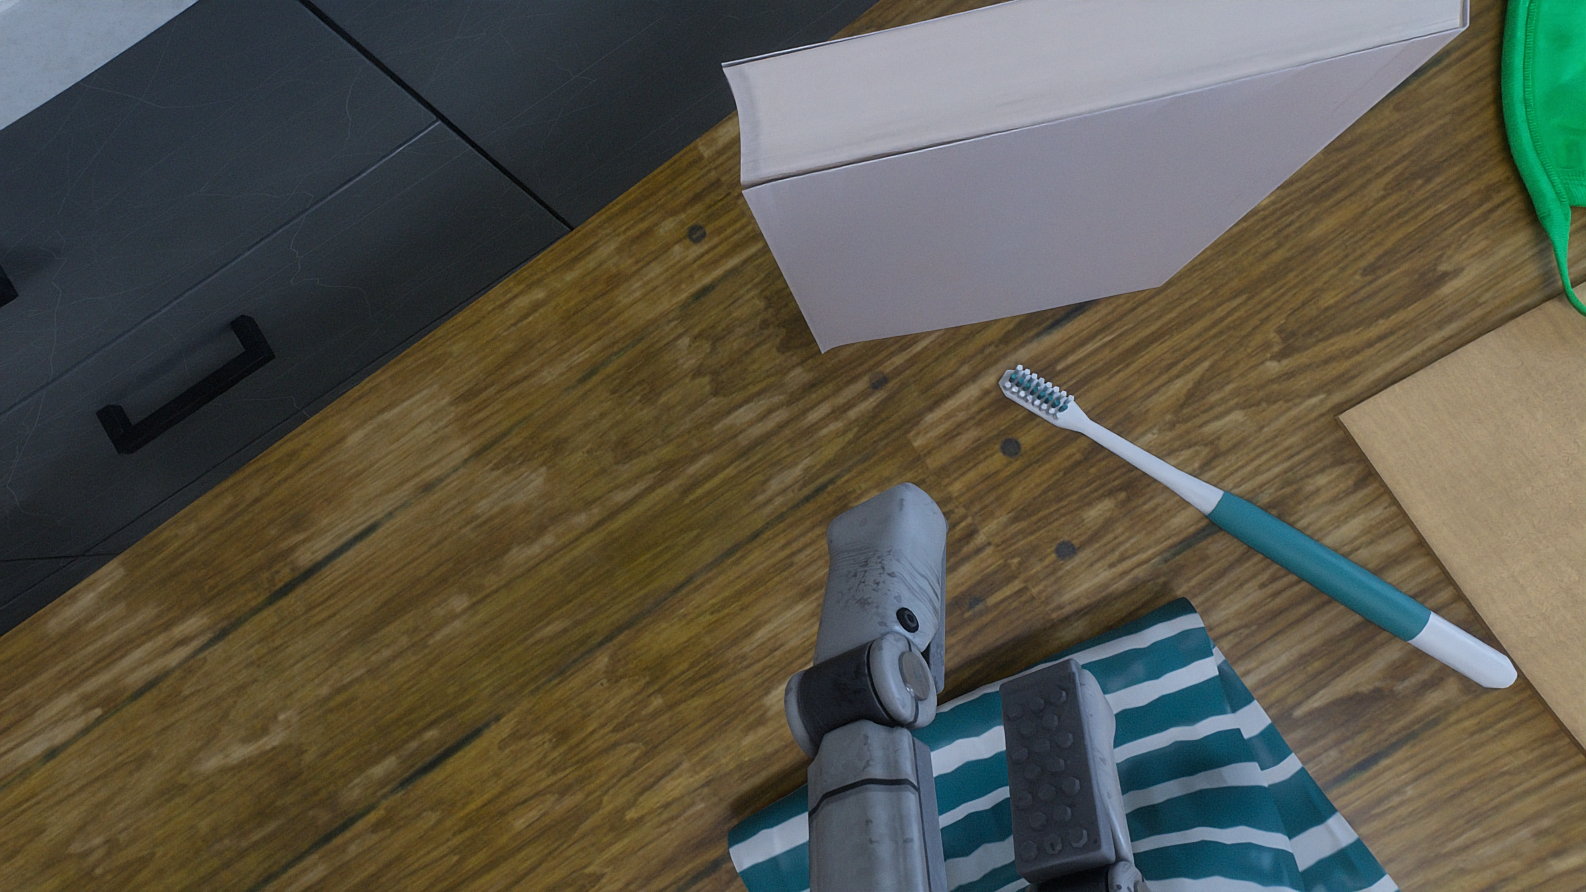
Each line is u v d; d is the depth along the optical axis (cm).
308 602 38.6
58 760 39.4
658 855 36.0
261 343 57.0
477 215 61.9
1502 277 33.8
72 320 49.4
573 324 38.1
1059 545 35.0
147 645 39.3
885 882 10.1
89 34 33.7
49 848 39.1
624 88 58.5
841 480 36.2
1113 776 15.3
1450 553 32.9
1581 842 32.2
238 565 39.1
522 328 38.4
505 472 38.0
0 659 40.1
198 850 38.3
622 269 38.1
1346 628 33.5
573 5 49.3
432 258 63.5
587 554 37.3
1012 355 35.7
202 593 39.2
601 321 38.0
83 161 40.9
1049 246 26.3
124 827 38.8
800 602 36.0
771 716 35.8
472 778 37.1
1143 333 35.2
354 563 38.5
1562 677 32.2
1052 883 14.5
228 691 38.7
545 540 37.5
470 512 38.0
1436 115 34.5
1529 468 32.8
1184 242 28.9
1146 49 17.3
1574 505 32.6
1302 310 34.6
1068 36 17.5
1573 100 33.2
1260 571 34.0
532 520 37.7
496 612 37.6
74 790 39.2
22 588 73.5
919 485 35.8
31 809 39.4
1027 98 17.5
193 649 39.1
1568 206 33.1
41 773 39.4
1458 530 32.9
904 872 10.1
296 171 48.7
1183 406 34.8
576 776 36.6
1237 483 34.4
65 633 39.8
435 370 38.7
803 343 36.8
